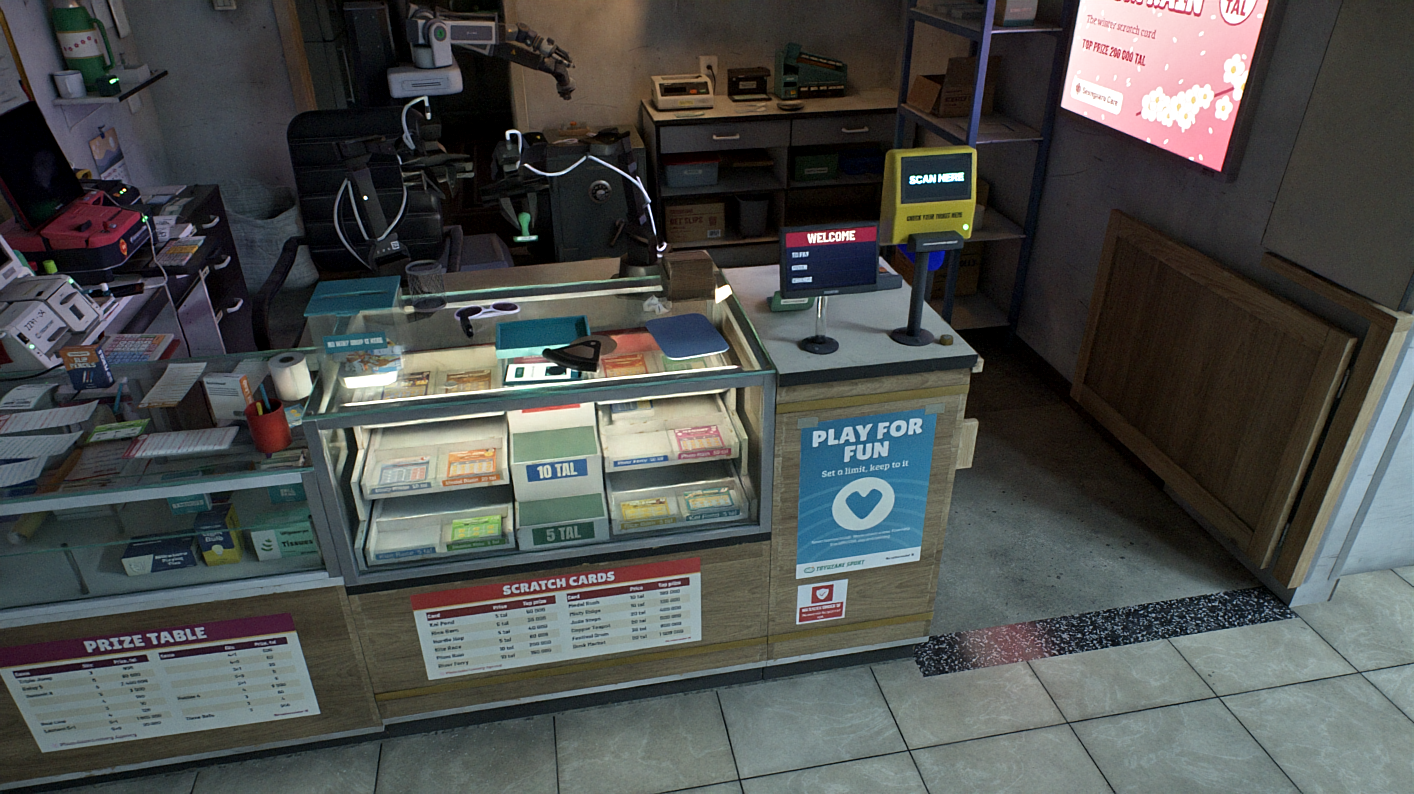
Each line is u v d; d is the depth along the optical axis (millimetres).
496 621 1979
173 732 1960
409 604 1912
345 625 1907
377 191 3121
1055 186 3394
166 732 1956
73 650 1809
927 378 1880
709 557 2005
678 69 4538
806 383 1808
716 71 4545
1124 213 2913
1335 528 2360
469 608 1947
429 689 2034
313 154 3032
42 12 3276
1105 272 3017
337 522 1781
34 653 1796
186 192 3362
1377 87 2014
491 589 1933
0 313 2118
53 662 1814
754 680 2270
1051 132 3353
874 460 1959
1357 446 2210
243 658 1899
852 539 2059
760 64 4602
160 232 2940
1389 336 2057
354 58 3601
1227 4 2435
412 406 1690
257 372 2042
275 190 4403
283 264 2962
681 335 1934
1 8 3018
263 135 4325
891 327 1965
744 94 4565
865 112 4336
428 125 1903
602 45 4415
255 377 2022
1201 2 2527
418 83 3519
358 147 2180
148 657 1852
